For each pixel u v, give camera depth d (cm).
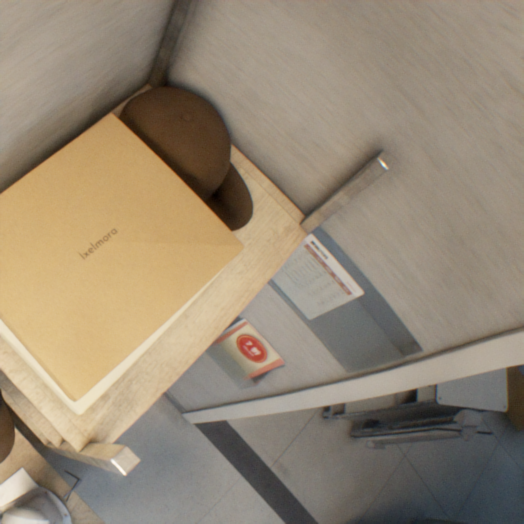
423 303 71.1
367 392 98.3
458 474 210.8
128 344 60.4
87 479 217.5
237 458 218.8
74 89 71.2
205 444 220.9
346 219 76.7
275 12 60.7
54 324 61.0
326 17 54.2
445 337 70.0
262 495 213.9
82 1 53.7
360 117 61.0
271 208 82.0
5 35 49.6
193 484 216.2
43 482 140.2
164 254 63.3
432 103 48.5
